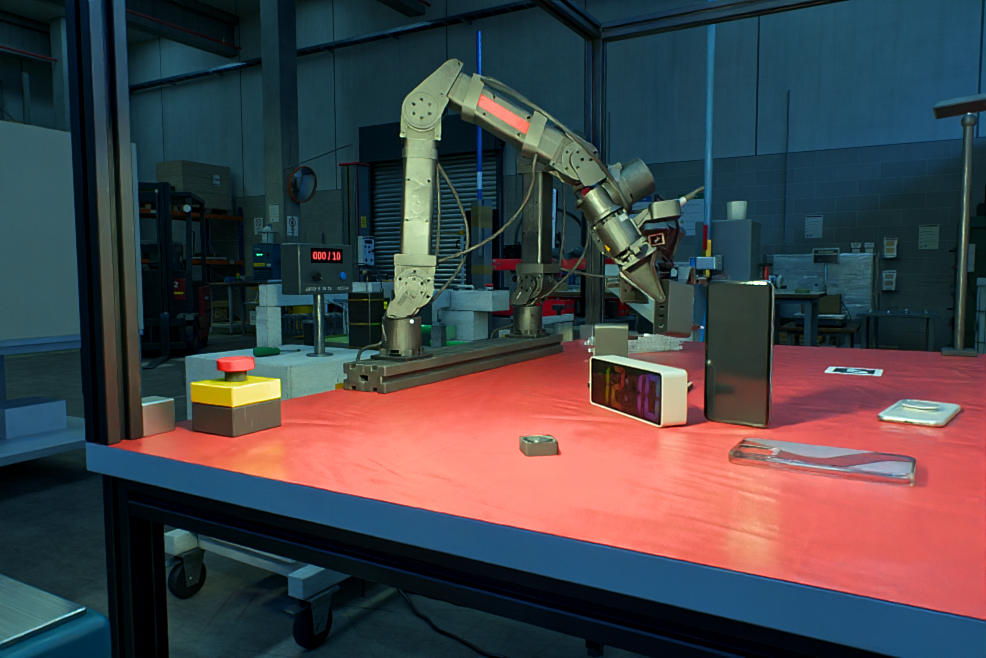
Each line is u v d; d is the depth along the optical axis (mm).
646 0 10334
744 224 2293
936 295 8808
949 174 8658
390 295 2912
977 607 368
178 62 15416
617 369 877
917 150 8805
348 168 9188
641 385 828
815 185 9397
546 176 1434
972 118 1424
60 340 3399
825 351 1545
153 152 16030
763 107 9649
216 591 2333
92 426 734
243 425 765
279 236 11726
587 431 778
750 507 525
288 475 614
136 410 748
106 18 715
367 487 578
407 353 1087
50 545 2736
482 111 1080
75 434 3594
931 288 8829
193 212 13835
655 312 1117
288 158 11717
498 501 541
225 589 2348
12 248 3193
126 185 730
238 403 758
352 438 750
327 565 593
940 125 8671
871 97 9012
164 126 15785
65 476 3670
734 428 790
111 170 725
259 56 14216
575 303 4215
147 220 16295
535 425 810
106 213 713
